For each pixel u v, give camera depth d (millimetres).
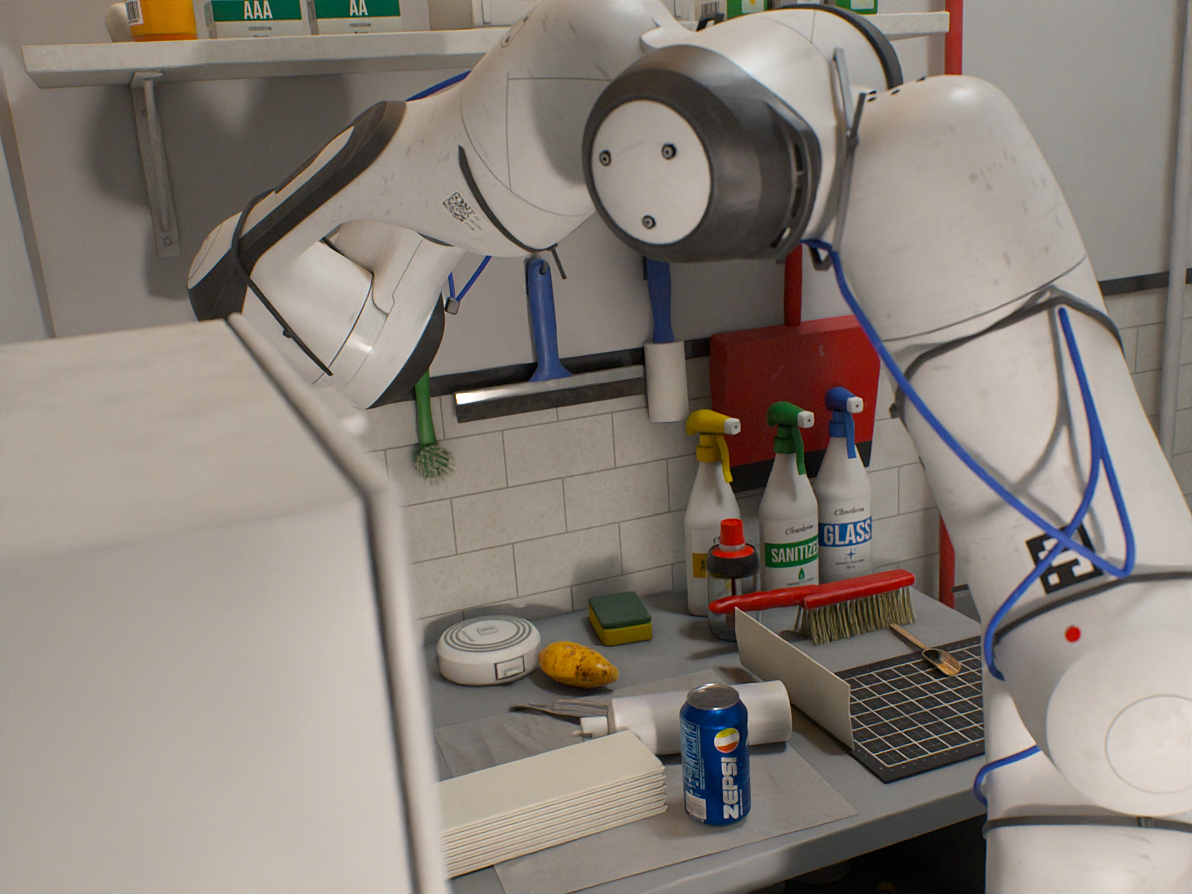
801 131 537
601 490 1567
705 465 1505
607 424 1548
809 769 1168
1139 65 1747
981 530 578
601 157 560
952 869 1587
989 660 587
